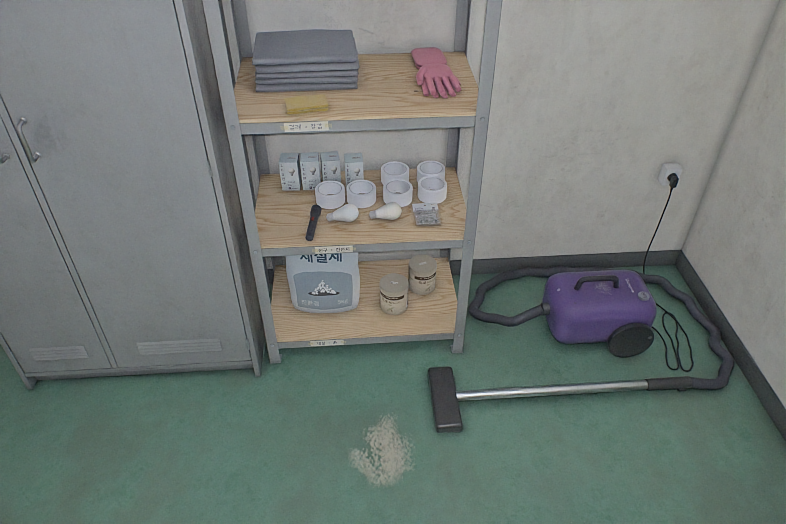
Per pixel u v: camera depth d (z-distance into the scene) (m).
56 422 2.146
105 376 2.293
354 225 2.068
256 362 2.247
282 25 1.977
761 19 2.085
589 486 1.978
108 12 1.433
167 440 2.095
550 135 2.311
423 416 2.172
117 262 1.905
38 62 1.494
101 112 1.588
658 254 2.733
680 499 1.947
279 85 1.819
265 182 2.255
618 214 2.579
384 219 2.093
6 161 1.656
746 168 2.257
